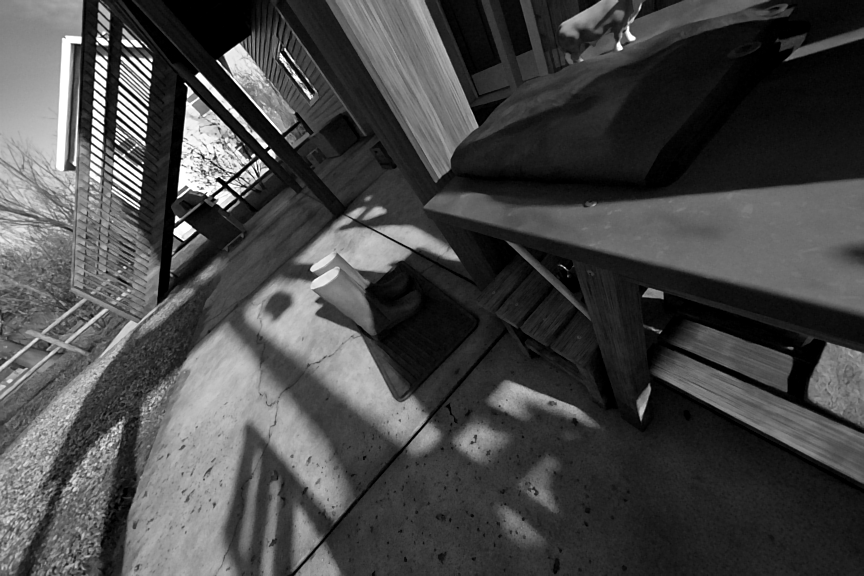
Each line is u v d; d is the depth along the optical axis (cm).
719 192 19.3
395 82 43.0
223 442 133.6
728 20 24.3
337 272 104.7
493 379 81.4
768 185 17.9
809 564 38.9
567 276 50.2
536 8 178.2
